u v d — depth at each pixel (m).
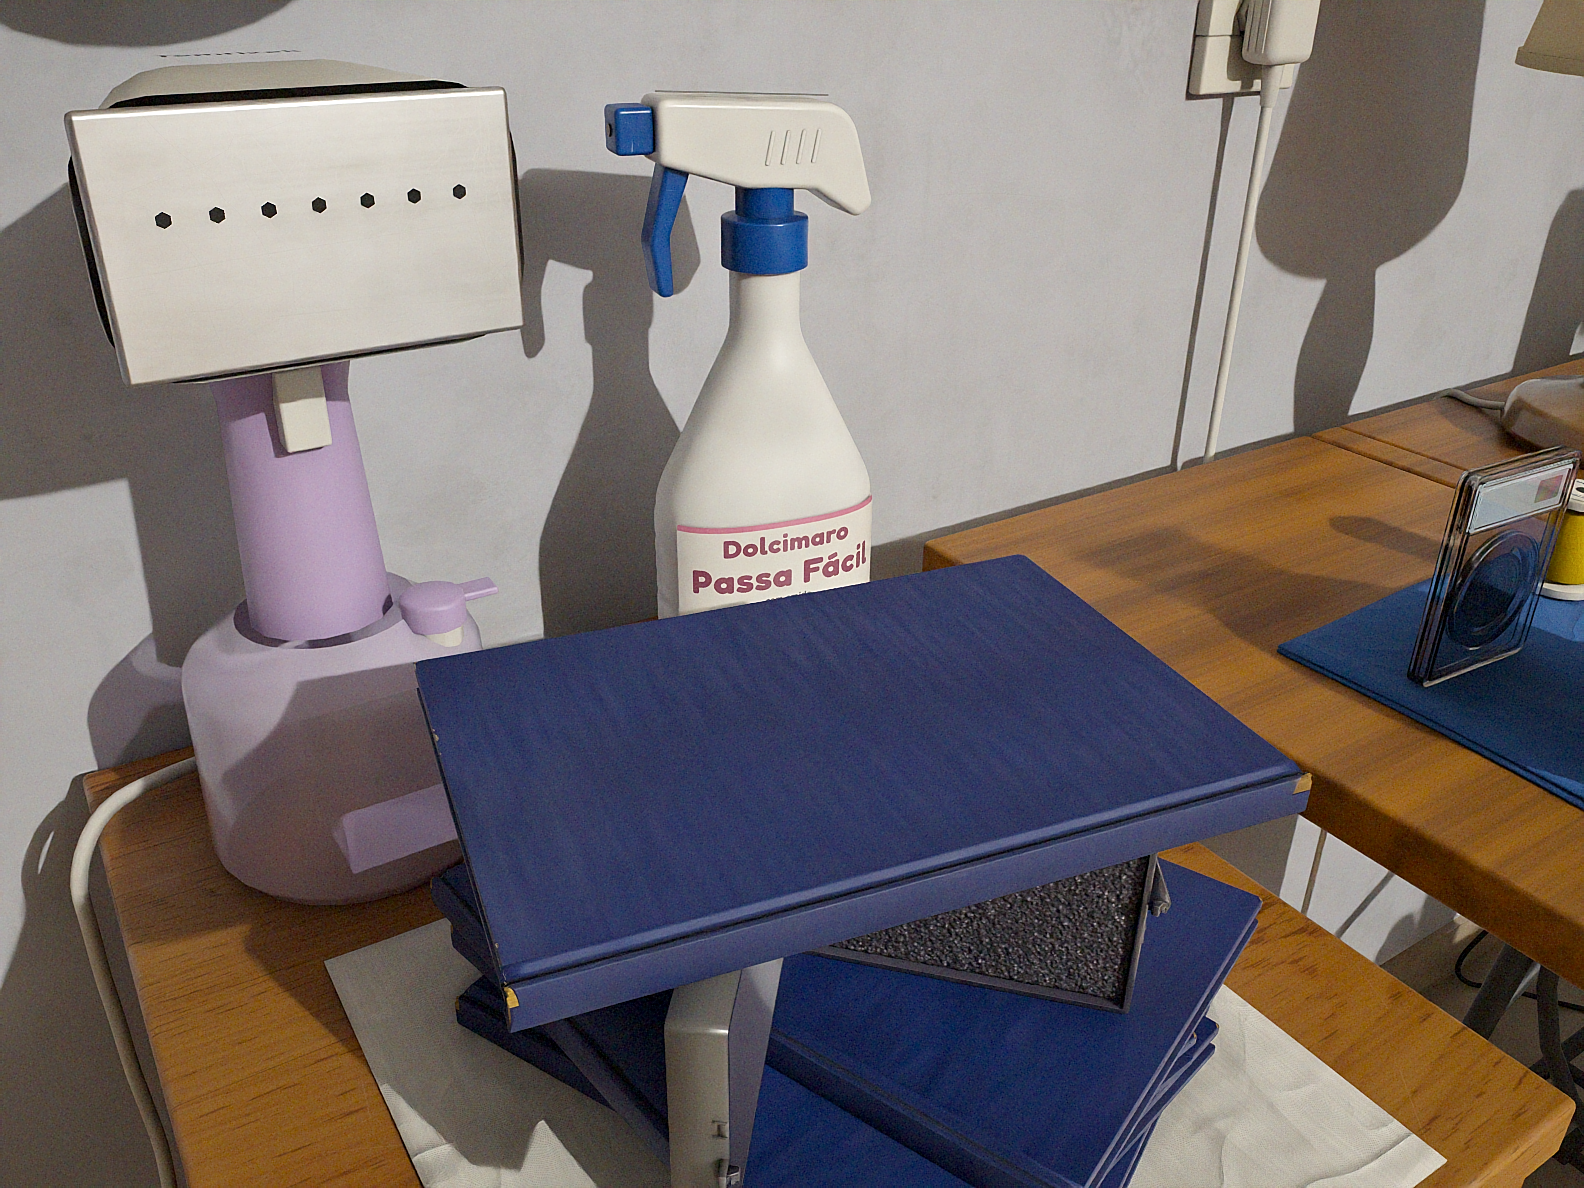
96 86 0.429
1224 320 0.790
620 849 0.277
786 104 0.456
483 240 0.343
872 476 0.684
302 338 0.328
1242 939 0.375
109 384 0.466
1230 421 0.832
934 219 0.640
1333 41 0.745
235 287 0.314
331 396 0.406
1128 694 0.335
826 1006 0.339
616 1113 0.361
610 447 0.591
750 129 0.454
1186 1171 0.345
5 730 0.494
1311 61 0.742
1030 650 0.355
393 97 0.317
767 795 0.295
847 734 0.318
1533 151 0.900
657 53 0.529
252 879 0.434
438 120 0.325
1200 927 0.367
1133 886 0.320
